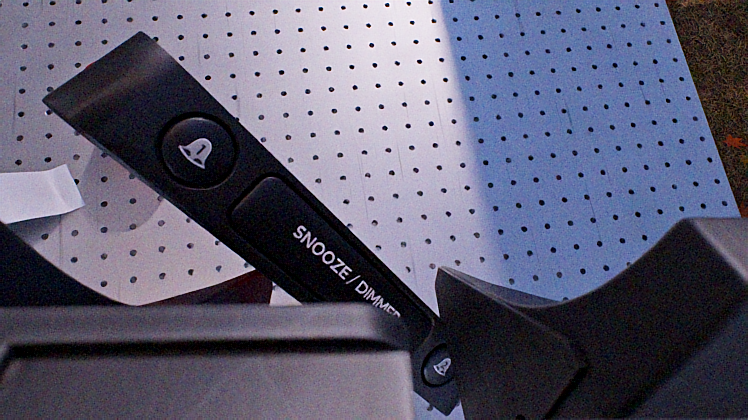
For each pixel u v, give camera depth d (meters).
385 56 0.465
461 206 0.431
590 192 0.447
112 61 0.089
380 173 0.432
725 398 0.052
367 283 0.123
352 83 0.454
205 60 0.445
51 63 0.430
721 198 0.458
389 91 0.455
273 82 0.446
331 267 0.117
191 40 0.450
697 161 0.467
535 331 0.077
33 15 0.441
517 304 0.088
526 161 0.449
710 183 0.462
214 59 0.447
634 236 0.439
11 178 0.378
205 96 0.094
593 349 0.062
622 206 0.446
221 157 0.098
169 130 0.092
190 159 0.095
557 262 0.425
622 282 0.055
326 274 0.117
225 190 0.101
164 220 0.401
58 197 0.395
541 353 0.076
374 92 0.454
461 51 0.475
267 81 0.446
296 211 0.109
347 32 0.469
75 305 0.053
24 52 0.430
